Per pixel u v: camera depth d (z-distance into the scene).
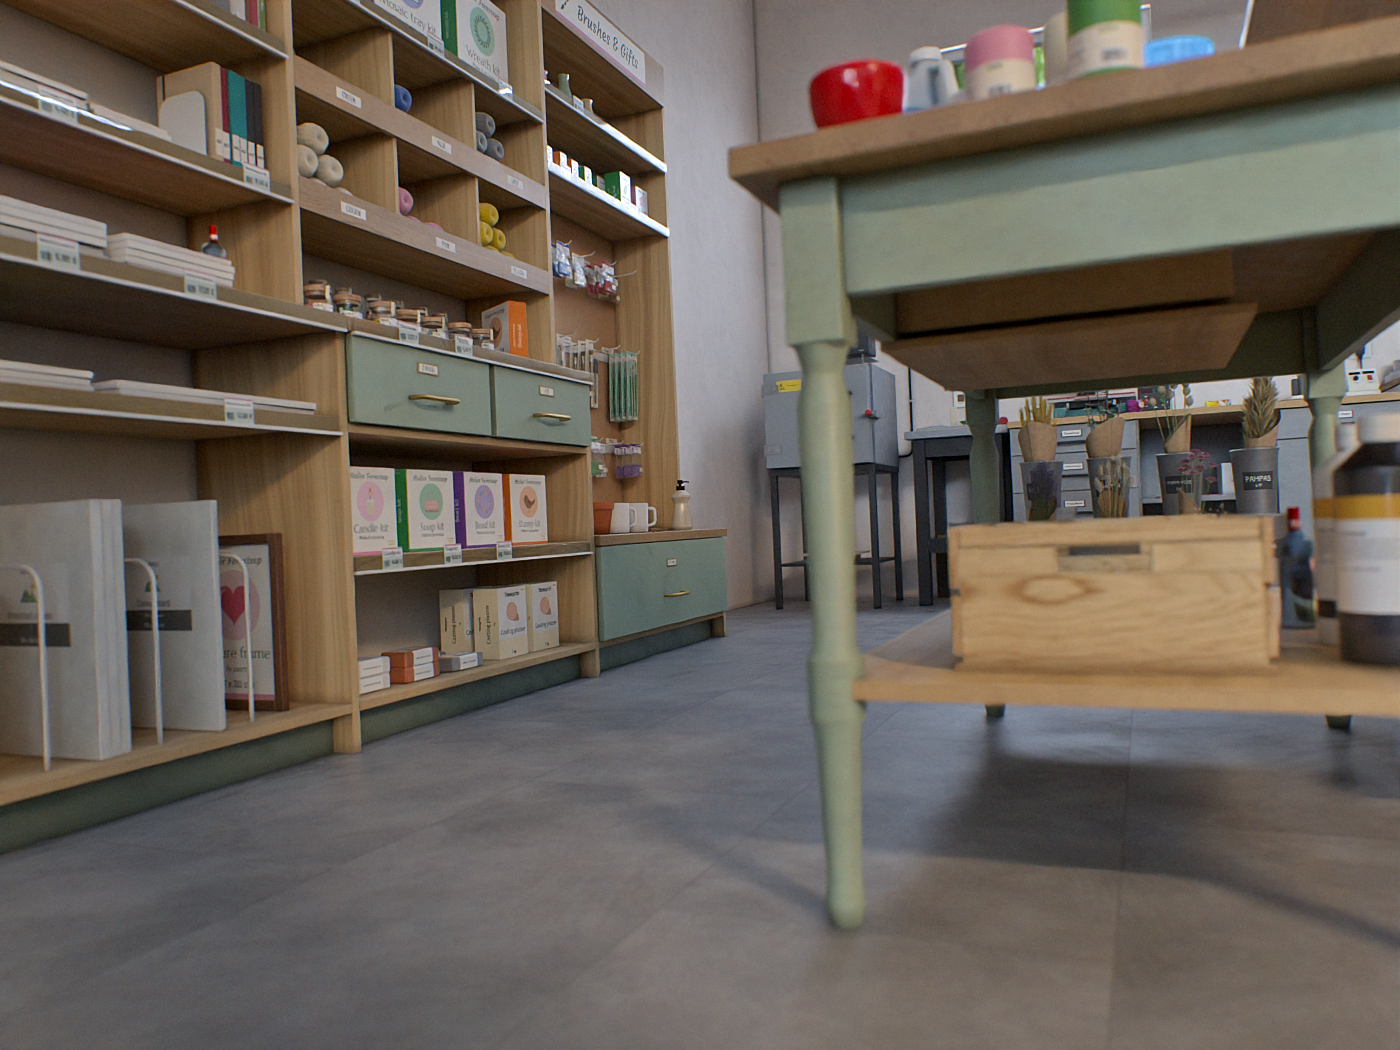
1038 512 3.101
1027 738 1.920
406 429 2.227
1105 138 0.965
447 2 2.732
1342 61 0.840
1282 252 1.469
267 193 2.017
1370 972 0.921
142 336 2.021
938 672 1.092
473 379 2.427
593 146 3.638
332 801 1.677
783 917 1.106
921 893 1.159
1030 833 1.357
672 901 1.167
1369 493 1.008
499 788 1.715
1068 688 0.977
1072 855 1.264
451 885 1.252
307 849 1.423
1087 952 0.987
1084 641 1.046
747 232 5.406
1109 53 0.970
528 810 1.573
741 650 3.415
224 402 1.788
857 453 4.702
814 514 1.068
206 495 2.189
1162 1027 0.840
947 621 1.600
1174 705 0.941
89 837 1.528
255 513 2.135
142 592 1.870
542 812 1.558
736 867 1.273
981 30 5.161
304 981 0.997
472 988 0.966
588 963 1.011
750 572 5.246
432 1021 0.904
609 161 3.794
